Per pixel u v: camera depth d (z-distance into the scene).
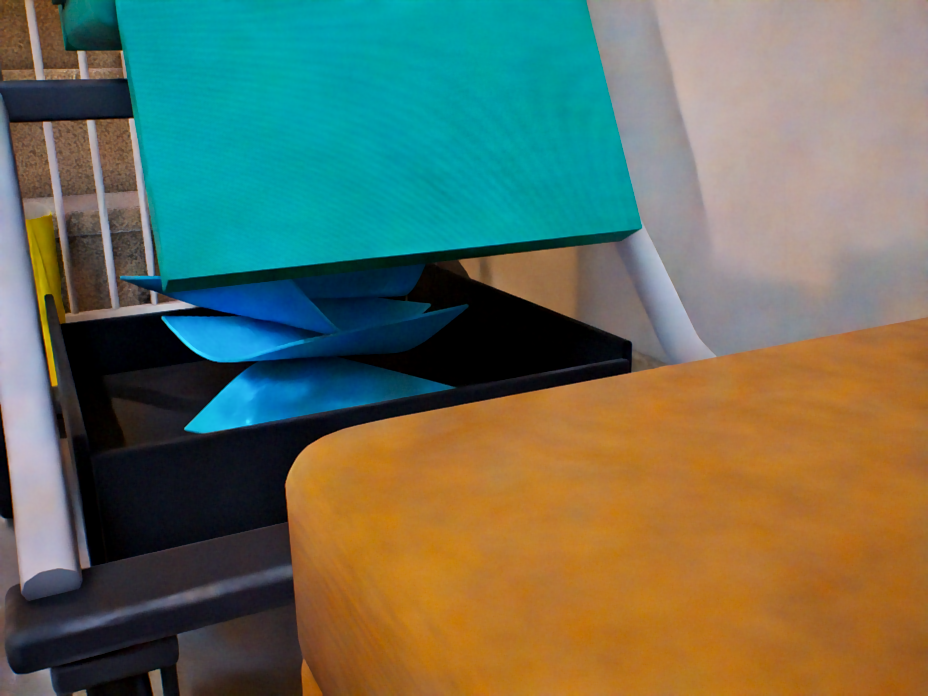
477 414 0.227
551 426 0.218
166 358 0.870
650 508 0.175
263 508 0.519
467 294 0.827
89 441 0.685
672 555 0.157
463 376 0.816
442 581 0.151
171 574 0.402
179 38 0.429
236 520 0.513
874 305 0.667
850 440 0.205
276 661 0.643
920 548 0.158
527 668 0.128
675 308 0.598
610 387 0.244
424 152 0.467
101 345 0.840
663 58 0.840
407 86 0.471
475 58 0.491
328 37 0.459
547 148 0.498
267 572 0.403
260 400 0.691
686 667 0.127
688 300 0.857
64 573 0.383
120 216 1.432
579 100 0.513
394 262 0.463
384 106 0.464
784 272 0.743
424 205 0.461
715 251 0.814
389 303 0.804
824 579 0.149
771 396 0.234
